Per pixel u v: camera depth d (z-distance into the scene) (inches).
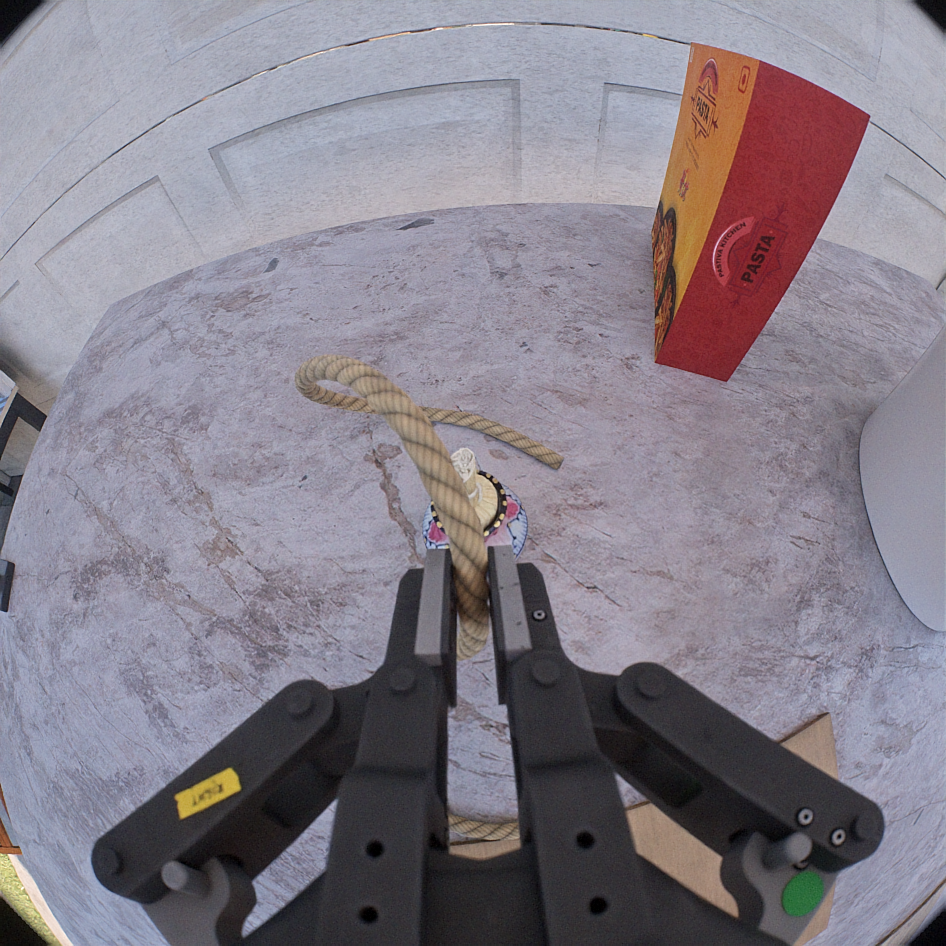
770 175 4.61
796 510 7.96
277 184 18.49
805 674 6.18
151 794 5.54
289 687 2.28
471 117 16.05
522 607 3.07
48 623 7.64
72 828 4.09
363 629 7.64
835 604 6.75
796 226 5.20
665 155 17.21
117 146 11.99
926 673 5.15
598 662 7.01
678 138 8.98
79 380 13.23
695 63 6.16
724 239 6.26
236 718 6.73
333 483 9.28
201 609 7.95
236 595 8.09
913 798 3.33
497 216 14.58
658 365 10.25
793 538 7.65
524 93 14.63
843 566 7.12
